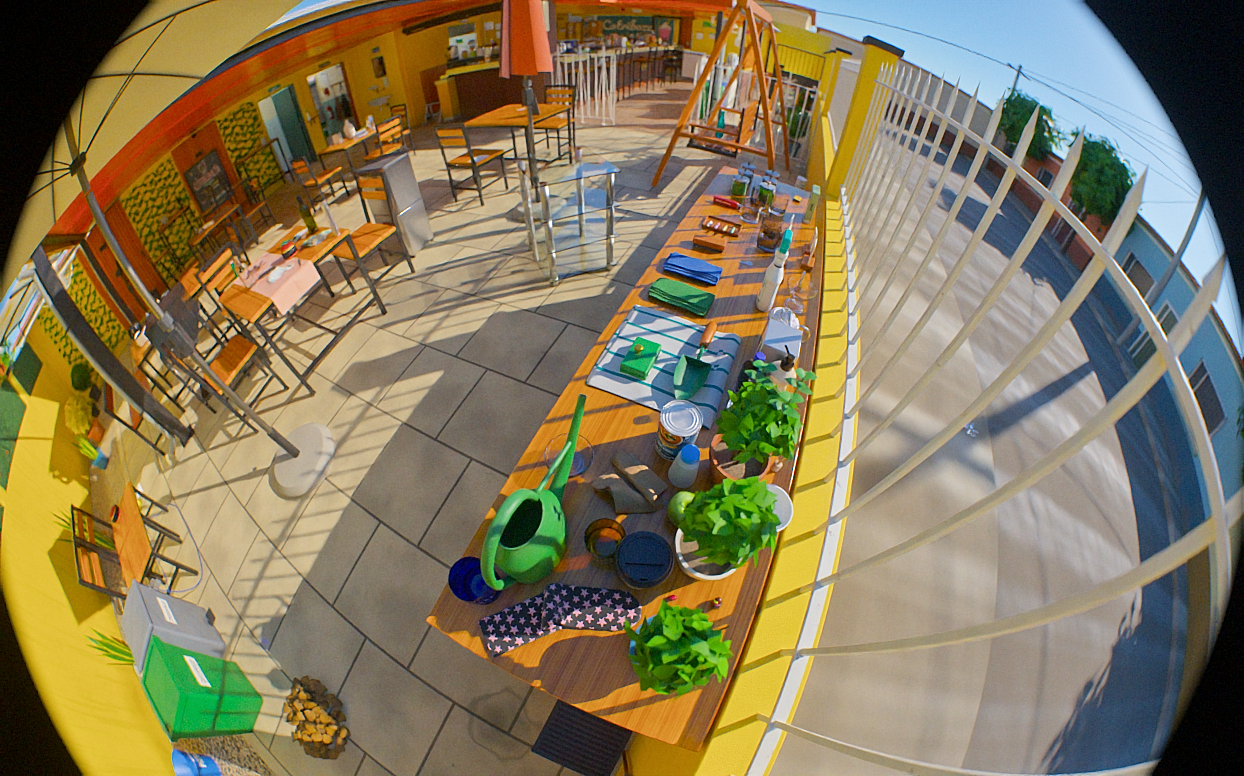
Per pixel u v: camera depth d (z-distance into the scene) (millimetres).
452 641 1356
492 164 3737
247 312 1397
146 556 912
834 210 1596
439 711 1194
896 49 836
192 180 2731
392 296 2445
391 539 1565
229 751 802
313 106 4249
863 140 1233
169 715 465
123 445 1699
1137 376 90
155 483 1559
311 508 1611
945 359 442
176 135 1450
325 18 1122
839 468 747
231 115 2715
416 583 1471
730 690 612
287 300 1545
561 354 2131
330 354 2163
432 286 2481
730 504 479
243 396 1989
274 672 1143
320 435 1752
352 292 2471
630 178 3415
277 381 2052
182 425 1709
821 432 900
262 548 1465
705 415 898
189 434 1791
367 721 1120
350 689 1184
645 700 601
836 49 2410
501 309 2330
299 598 1365
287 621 1294
